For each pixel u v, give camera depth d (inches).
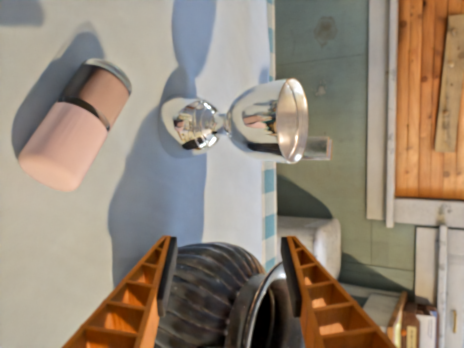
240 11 14.64
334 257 66.61
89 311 9.12
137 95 10.25
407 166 66.40
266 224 17.17
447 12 61.64
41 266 8.06
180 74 11.73
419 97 64.58
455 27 60.54
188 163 12.17
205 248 9.42
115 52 9.58
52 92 8.16
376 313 61.28
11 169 7.44
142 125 10.43
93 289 9.21
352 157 70.93
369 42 67.19
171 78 11.38
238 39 14.59
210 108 10.81
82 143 7.38
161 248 5.11
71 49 8.52
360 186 70.63
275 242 18.04
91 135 7.54
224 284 8.63
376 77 67.08
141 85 10.36
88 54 8.90
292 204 77.70
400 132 66.50
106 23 9.32
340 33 70.19
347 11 69.26
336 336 3.64
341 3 69.67
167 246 5.16
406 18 64.59
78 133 7.35
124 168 9.89
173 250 5.13
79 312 8.89
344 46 70.02
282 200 78.74
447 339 66.69
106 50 9.34
